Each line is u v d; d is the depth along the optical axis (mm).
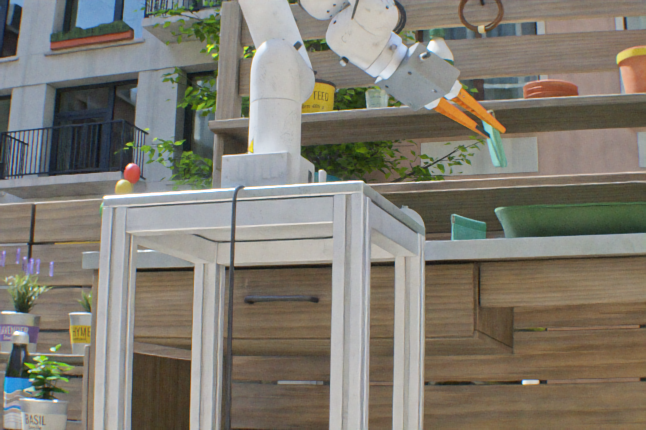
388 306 1706
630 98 2038
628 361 2253
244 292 1792
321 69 2456
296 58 1546
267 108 1516
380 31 1498
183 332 1814
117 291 1391
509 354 2146
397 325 1564
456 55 2356
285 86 1524
